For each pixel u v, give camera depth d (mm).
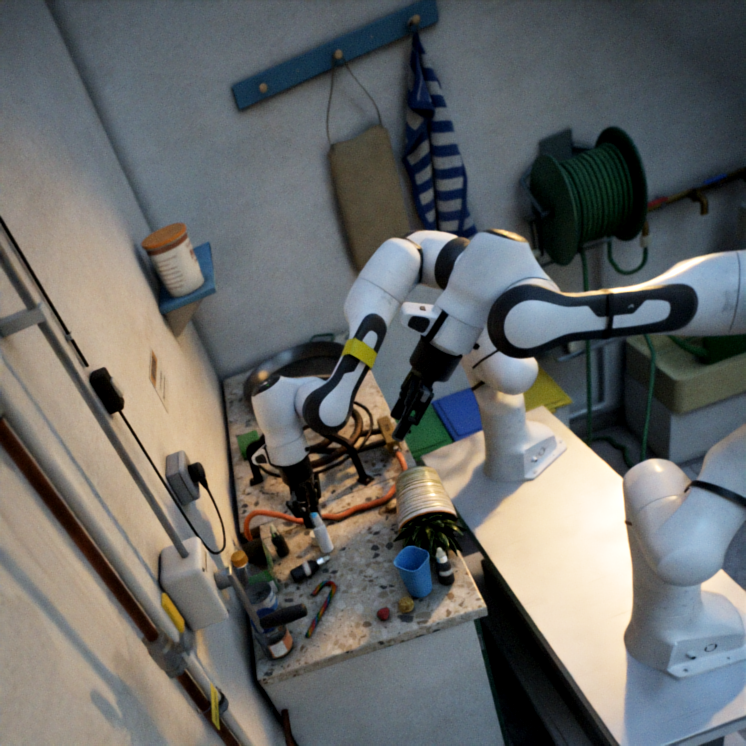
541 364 2631
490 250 987
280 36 1886
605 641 1395
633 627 1323
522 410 1715
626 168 1937
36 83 1393
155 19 1830
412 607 1406
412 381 1127
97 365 1151
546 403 2361
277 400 1412
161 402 1509
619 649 1372
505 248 981
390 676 1484
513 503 1762
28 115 1259
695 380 2306
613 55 2008
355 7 1865
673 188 2271
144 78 1910
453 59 1968
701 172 2249
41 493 668
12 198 1026
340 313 2406
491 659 2246
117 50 1863
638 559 1217
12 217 999
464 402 2527
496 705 1713
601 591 1483
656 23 1968
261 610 1428
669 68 2046
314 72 1933
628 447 2726
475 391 1723
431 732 1641
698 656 1286
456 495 1857
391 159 2054
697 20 1974
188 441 1643
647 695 1286
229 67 1917
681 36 1996
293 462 1473
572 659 1391
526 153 2150
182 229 1762
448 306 1042
